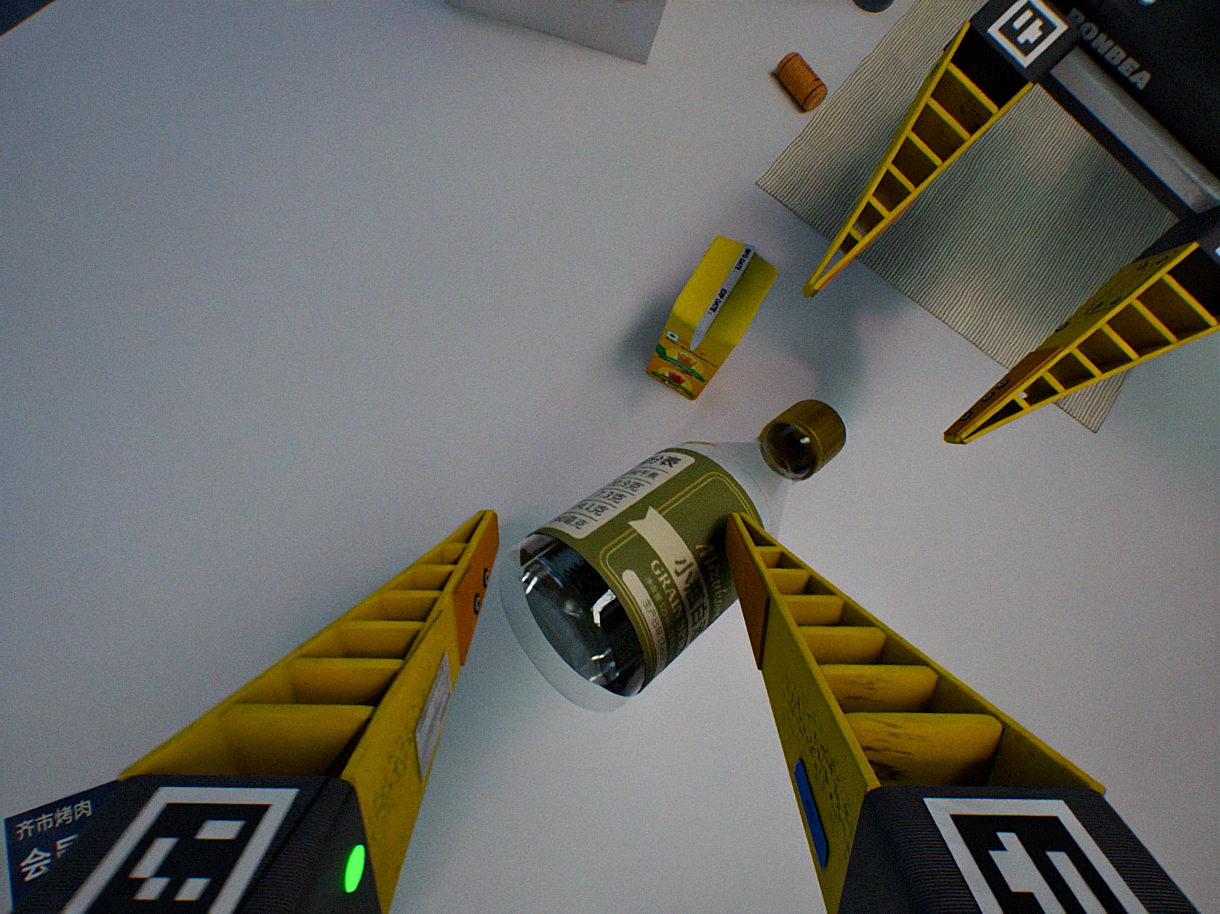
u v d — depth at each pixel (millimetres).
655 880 343
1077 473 428
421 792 107
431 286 422
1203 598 412
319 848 71
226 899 65
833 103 489
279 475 381
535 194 448
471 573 140
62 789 330
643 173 460
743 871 348
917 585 398
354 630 114
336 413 394
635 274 438
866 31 514
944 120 207
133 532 366
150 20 457
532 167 453
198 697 346
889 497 412
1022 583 404
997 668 389
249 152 436
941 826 73
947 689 100
